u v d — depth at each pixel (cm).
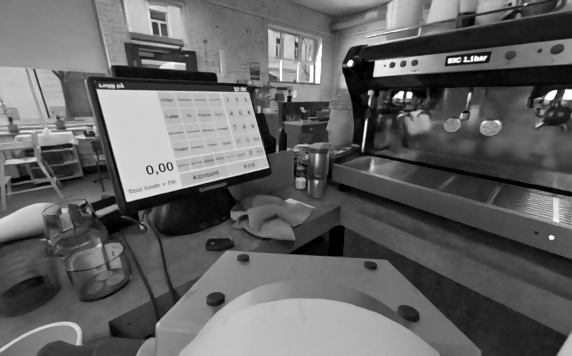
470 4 64.6
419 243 56.7
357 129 89.0
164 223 56.4
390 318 5.1
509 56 46.9
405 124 80.4
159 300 39.9
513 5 52.2
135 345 7.5
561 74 43.1
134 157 44.5
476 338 51.6
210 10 473.2
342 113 115.6
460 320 53.4
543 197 54.9
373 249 67.5
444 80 56.9
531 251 51.9
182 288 42.4
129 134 44.7
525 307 43.9
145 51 414.6
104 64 402.3
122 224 59.1
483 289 48.5
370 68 69.7
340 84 761.7
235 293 8.0
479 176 67.8
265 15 556.9
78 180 372.5
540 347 43.6
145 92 47.7
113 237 56.1
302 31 643.3
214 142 55.2
